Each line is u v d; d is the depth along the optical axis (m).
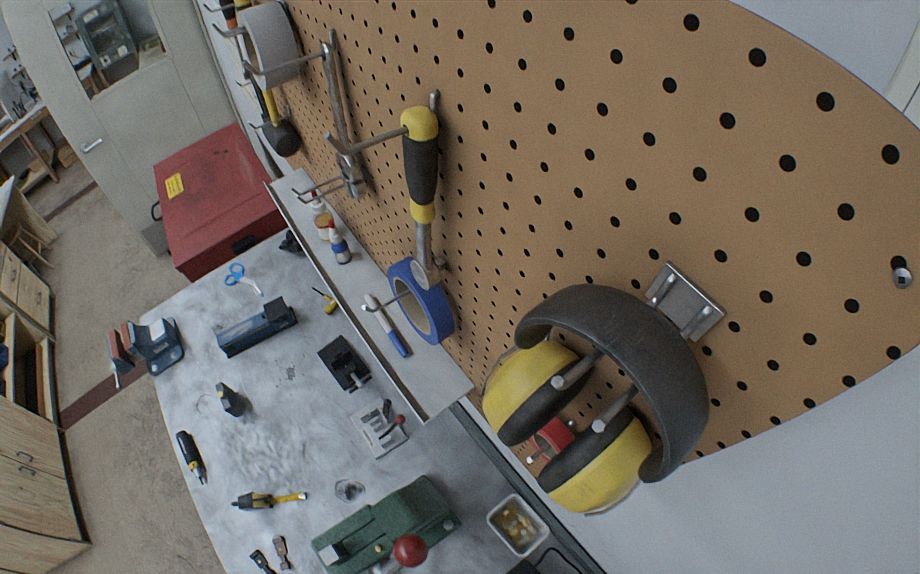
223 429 0.882
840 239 0.097
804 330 0.124
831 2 0.073
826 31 0.080
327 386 0.961
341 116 0.397
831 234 0.100
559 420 0.360
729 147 0.119
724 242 0.140
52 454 1.361
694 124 0.125
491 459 0.849
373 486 0.828
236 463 0.836
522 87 0.188
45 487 1.168
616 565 0.582
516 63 0.182
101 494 1.444
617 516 0.455
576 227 0.215
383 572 0.478
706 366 0.181
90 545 1.264
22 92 2.299
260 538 0.742
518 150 0.220
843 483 0.146
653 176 0.154
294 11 0.390
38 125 2.690
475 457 0.871
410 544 0.336
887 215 0.079
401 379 0.596
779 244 0.119
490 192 0.270
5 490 0.870
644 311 0.165
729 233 0.136
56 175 2.904
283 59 0.420
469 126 0.247
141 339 0.906
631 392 0.155
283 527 0.762
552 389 0.239
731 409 0.178
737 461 0.220
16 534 0.823
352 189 0.478
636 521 0.412
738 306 0.148
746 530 0.239
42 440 1.333
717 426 0.193
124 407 1.733
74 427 1.624
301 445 0.873
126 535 1.353
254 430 0.886
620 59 0.135
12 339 1.436
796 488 0.180
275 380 0.964
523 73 0.182
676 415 0.147
